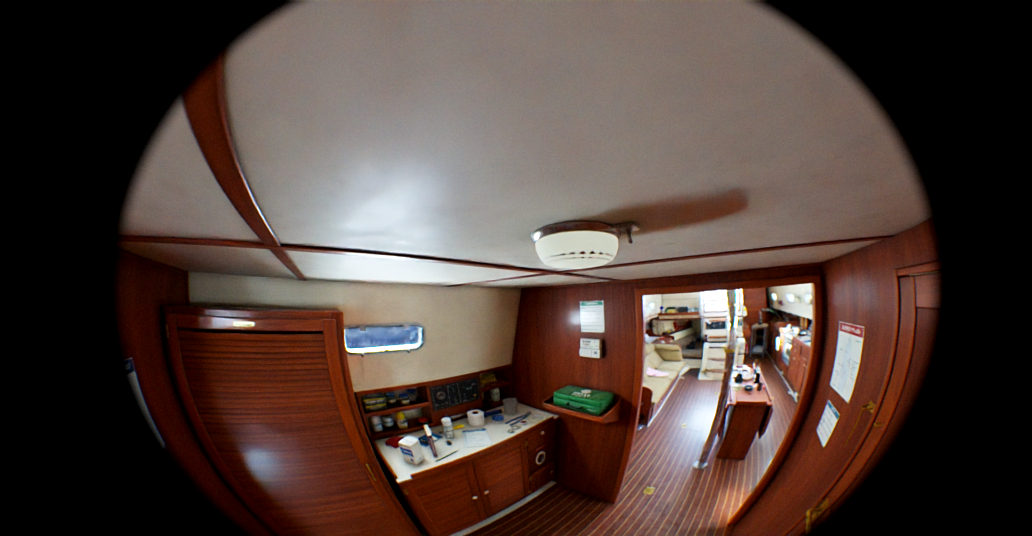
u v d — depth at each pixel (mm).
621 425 1108
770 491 317
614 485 1018
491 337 1570
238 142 51
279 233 217
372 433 977
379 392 1029
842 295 361
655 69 55
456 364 1391
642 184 175
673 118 87
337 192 155
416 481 654
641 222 278
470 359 1465
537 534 706
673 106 78
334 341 592
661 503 838
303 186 130
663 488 1010
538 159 145
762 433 984
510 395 1688
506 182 179
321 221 211
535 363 1591
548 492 1195
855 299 280
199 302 337
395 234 299
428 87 69
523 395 1648
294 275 616
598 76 66
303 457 375
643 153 129
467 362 1450
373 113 78
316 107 59
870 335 183
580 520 824
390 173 144
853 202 92
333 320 601
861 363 196
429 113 89
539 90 78
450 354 1354
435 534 564
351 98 63
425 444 970
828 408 289
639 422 2206
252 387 349
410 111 84
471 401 1437
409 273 718
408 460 780
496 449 999
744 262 591
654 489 1027
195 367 201
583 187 188
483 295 1483
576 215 260
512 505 1036
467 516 752
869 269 204
